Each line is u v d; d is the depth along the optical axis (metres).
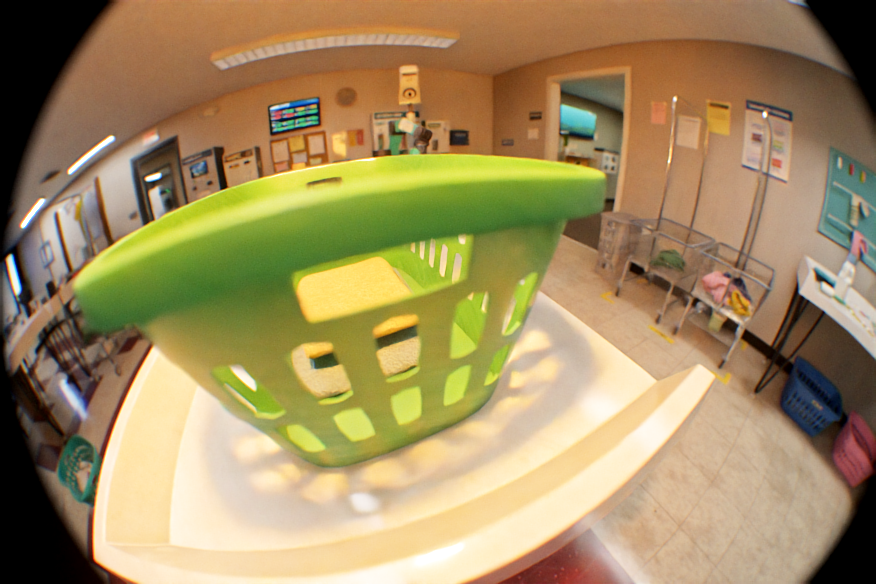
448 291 0.152
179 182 3.792
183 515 0.126
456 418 0.280
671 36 1.081
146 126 1.568
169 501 0.129
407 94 1.455
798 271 0.816
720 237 1.518
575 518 0.131
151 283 0.053
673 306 1.914
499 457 0.252
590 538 0.637
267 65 1.830
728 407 0.974
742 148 1.084
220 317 0.090
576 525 0.143
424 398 0.215
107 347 0.989
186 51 0.784
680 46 1.099
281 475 0.214
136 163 1.779
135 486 0.095
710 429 0.900
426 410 0.231
